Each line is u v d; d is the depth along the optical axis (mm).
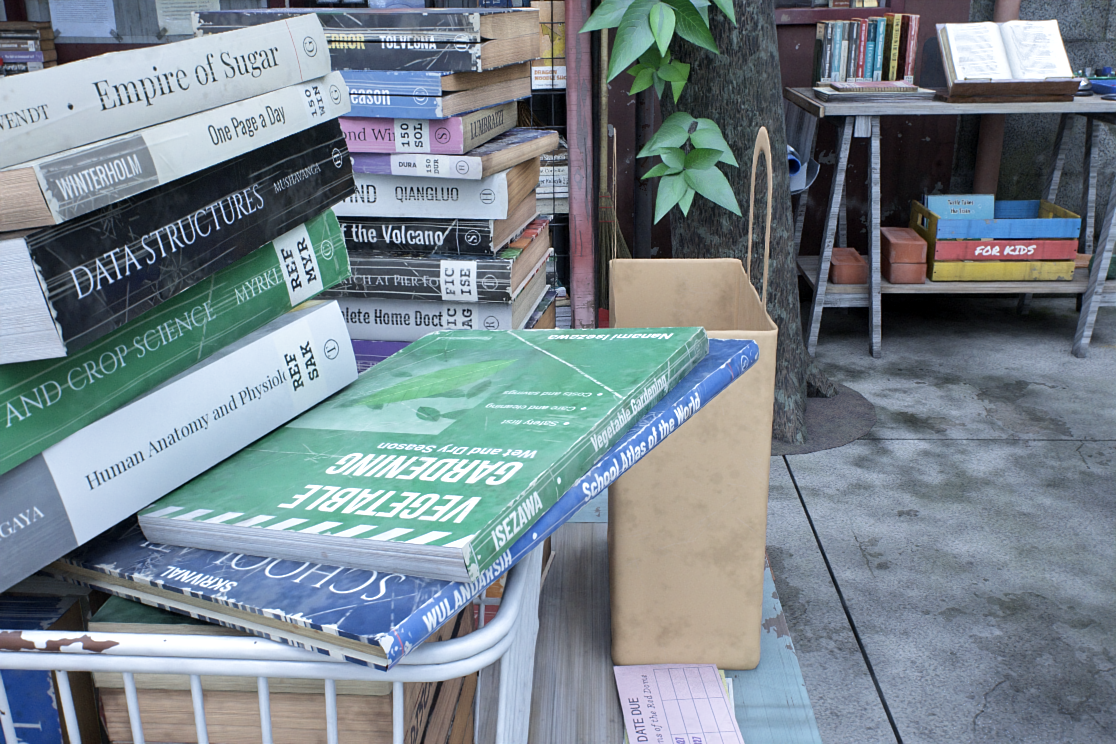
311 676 419
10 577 438
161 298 469
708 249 2602
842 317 3680
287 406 552
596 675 826
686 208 2370
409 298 771
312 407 572
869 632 1904
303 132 589
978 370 3171
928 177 3758
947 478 2488
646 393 522
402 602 399
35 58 3565
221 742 473
